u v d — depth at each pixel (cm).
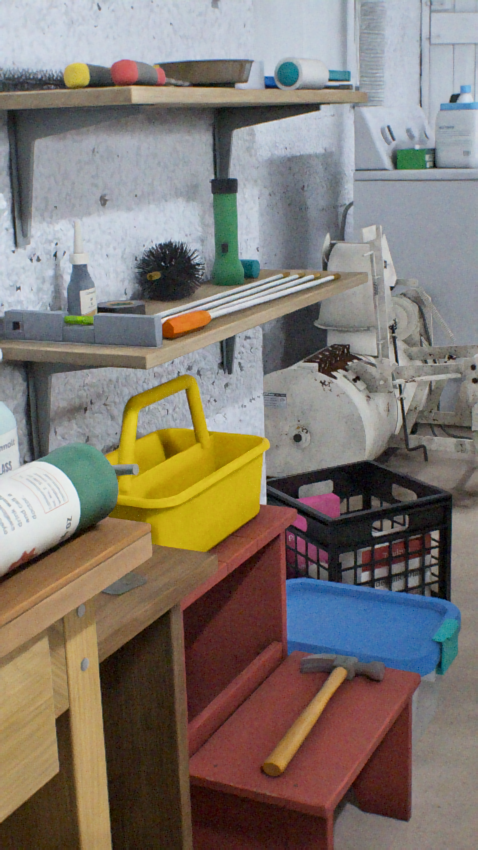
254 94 161.3
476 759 201.6
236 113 202.6
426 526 256.3
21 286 158.4
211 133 204.2
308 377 328.8
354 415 325.8
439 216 399.0
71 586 70.3
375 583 254.8
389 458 381.0
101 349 145.5
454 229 397.6
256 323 168.3
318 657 181.9
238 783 152.4
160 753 139.1
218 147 205.5
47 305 164.3
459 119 397.6
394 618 210.7
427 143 450.4
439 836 180.4
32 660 68.8
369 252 325.3
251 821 155.1
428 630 205.3
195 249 184.5
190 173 198.6
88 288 160.9
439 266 403.3
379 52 469.9
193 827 159.9
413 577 260.4
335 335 358.3
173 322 149.6
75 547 74.5
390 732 181.5
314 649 198.3
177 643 135.1
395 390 357.2
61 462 74.4
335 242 363.2
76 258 159.5
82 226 170.8
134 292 185.5
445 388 413.3
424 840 179.5
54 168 162.8
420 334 401.1
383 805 185.5
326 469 277.4
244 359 223.3
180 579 130.8
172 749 138.1
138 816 143.3
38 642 69.2
